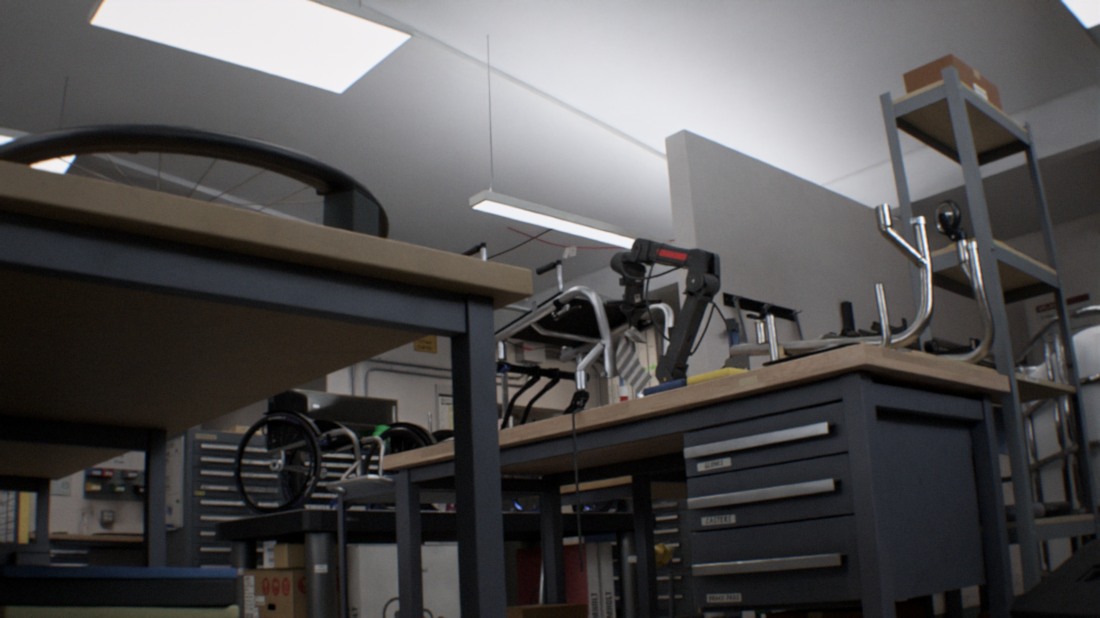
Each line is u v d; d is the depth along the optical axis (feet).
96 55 15.682
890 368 6.430
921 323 6.959
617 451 9.943
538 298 26.095
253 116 17.829
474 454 3.697
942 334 18.459
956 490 7.381
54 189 2.725
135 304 3.748
